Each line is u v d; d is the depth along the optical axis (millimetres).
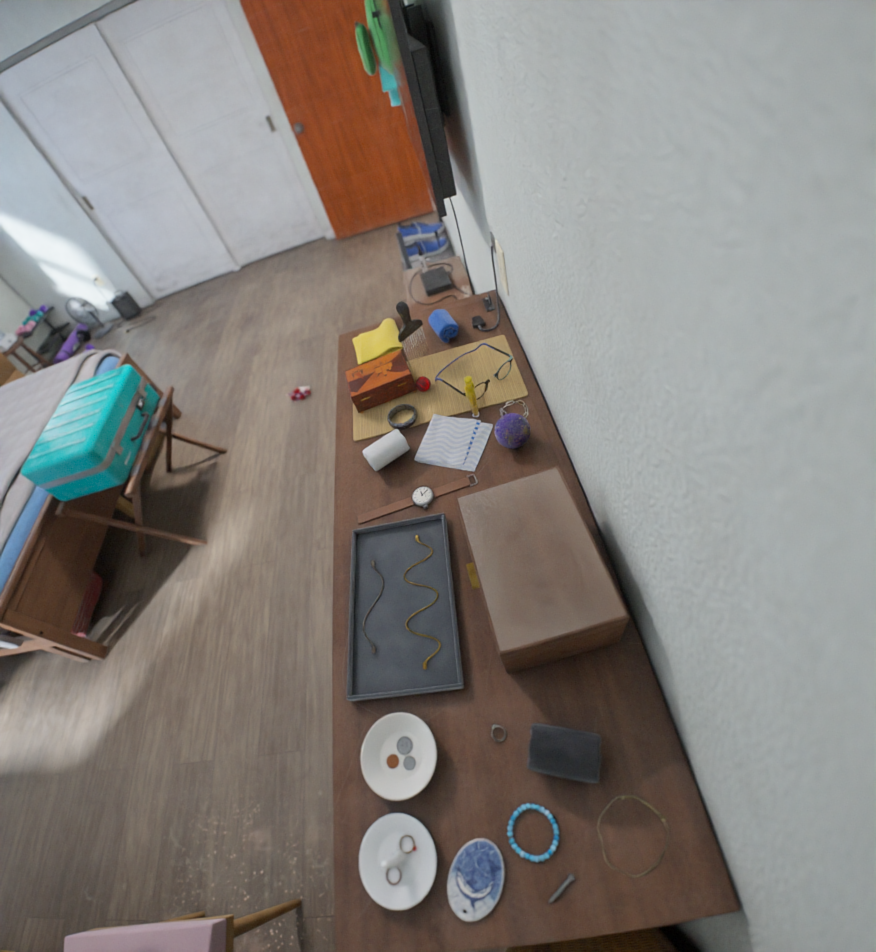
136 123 3056
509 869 486
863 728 207
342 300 3154
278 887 1182
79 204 3403
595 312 483
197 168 3398
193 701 1602
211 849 1280
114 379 1805
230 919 867
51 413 2037
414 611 713
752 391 246
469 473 860
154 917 1191
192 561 2025
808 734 257
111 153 3178
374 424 1004
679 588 434
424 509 835
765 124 179
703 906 421
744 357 245
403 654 675
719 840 454
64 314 4108
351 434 1010
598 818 495
